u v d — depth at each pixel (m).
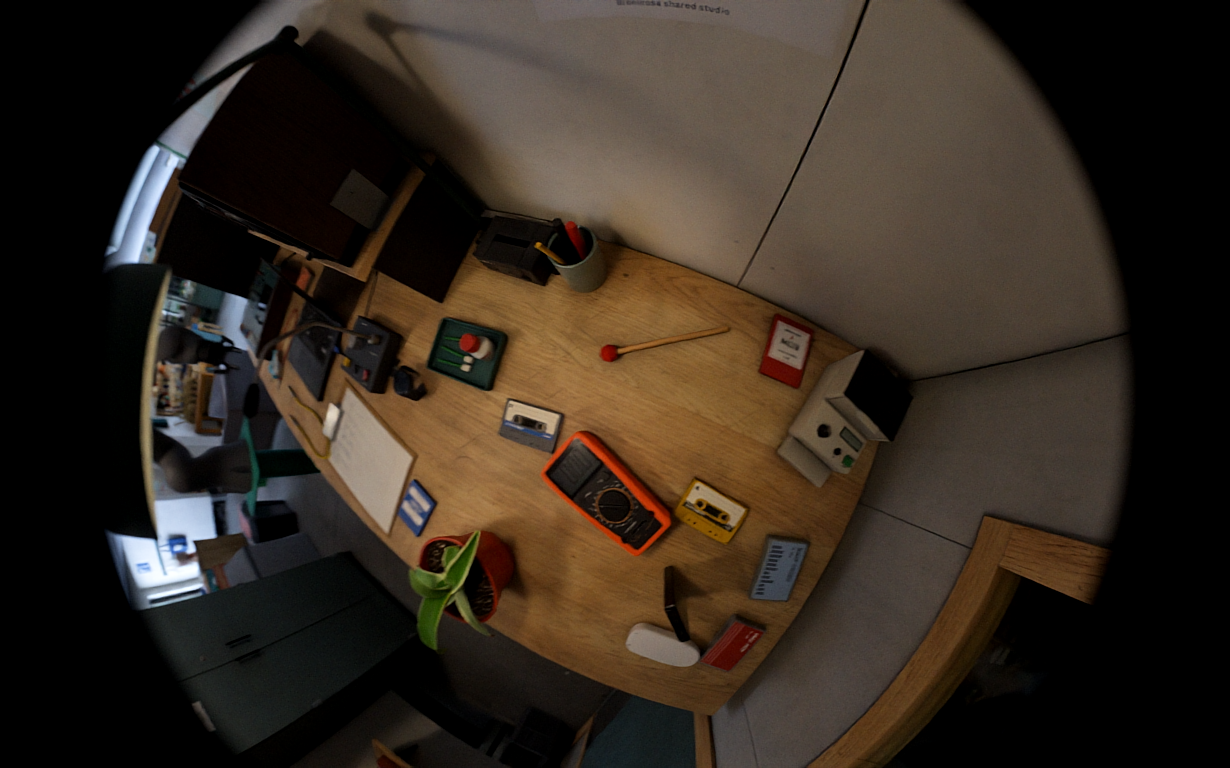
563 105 0.219
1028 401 0.129
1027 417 0.127
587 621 0.438
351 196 0.271
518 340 0.496
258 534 1.147
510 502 0.475
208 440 1.400
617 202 0.371
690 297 0.457
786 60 0.102
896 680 0.147
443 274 0.500
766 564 0.387
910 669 0.140
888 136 0.108
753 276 0.403
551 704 1.145
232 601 0.463
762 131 0.173
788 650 0.379
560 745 1.103
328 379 0.586
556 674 1.161
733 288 0.447
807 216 0.238
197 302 2.066
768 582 0.383
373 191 0.300
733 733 0.326
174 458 0.298
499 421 0.489
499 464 0.484
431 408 0.515
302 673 0.499
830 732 0.173
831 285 0.318
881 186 0.151
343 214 0.276
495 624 0.462
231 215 0.136
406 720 0.813
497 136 0.290
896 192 0.145
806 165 0.182
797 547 0.381
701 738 0.373
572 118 0.236
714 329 0.437
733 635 0.381
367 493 0.528
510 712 1.173
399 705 0.883
